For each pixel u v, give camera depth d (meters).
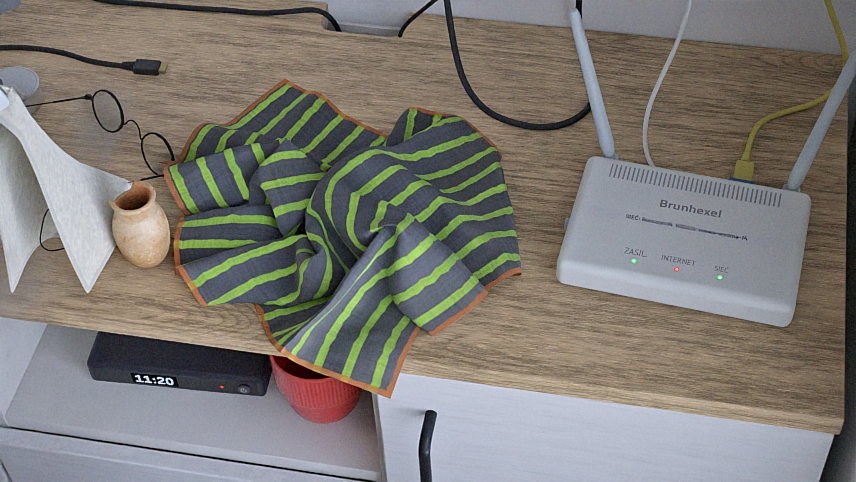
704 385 1.063
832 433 1.053
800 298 1.113
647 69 1.288
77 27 1.352
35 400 1.338
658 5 1.291
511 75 1.289
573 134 1.237
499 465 1.183
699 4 1.281
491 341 1.096
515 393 1.097
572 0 1.306
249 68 1.307
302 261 1.102
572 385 1.071
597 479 1.170
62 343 1.380
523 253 1.152
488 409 1.122
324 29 1.338
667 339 1.091
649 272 1.094
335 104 1.272
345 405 1.272
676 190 1.148
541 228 1.169
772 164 1.206
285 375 1.226
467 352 1.090
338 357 1.092
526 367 1.079
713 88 1.269
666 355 1.082
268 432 1.306
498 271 1.118
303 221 1.168
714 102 1.257
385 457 1.209
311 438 1.300
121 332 1.135
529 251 1.153
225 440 1.302
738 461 1.109
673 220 1.126
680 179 1.155
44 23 1.357
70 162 1.090
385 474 1.274
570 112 1.255
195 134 1.223
